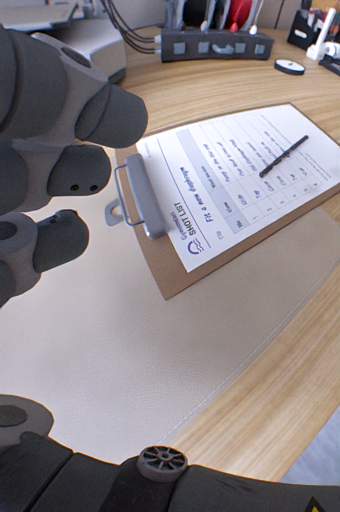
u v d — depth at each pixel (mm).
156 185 131
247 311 110
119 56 161
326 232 172
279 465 54
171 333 82
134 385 53
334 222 182
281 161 201
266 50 379
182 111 205
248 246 135
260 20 688
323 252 159
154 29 373
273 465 53
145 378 58
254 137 209
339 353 114
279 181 184
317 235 167
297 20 534
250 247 136
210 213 138
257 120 231
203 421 59
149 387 56
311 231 167
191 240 120
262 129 223
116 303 74
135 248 100
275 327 110
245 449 55
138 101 52
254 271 129
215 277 115
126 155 132
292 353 105
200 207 137
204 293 106
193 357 79
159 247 107
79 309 59
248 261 131
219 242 128
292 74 388
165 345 76
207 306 101
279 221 158
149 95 200
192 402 62
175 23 312
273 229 152
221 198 150
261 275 129
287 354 104
